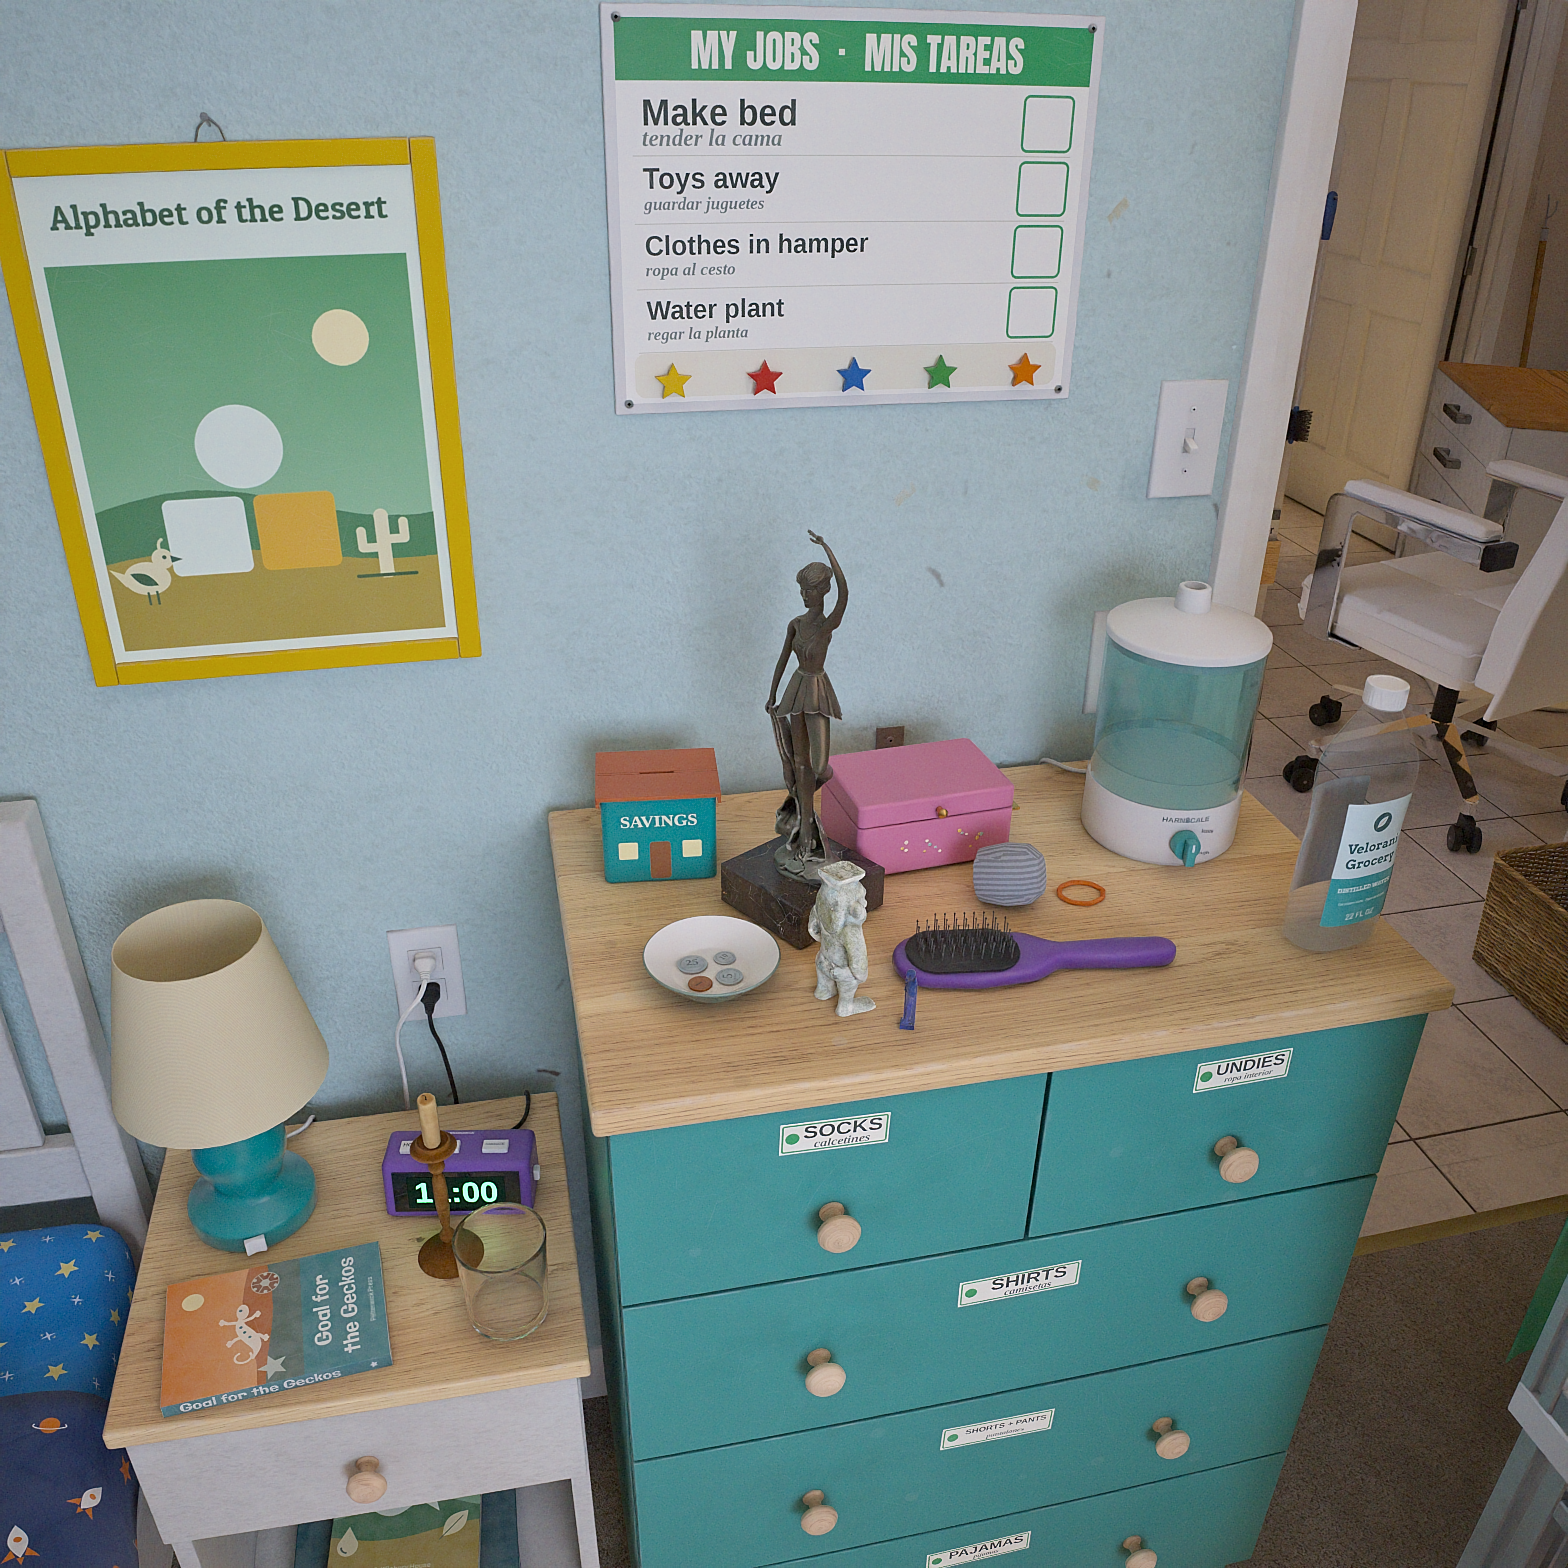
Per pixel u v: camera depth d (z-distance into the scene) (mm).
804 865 1134
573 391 1150
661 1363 1093
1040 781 1378
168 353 1056
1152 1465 1327
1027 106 1113
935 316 1181
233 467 1108
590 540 1216
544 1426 1174
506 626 1236
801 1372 1136
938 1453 1236
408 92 1016
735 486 1221
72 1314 1241
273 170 1013
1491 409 3452
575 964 1093
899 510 1267
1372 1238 1982
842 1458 1207
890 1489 1247
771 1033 1019
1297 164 1177
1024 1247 1122
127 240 1012
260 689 1213
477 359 1121
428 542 1174
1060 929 1145
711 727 1331
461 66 1015
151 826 1251
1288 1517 1593
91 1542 1037
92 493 1092
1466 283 4353
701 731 1331
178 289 1036
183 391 1072
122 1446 1068
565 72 1033
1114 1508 1350
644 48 1031
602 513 1206
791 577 1275
